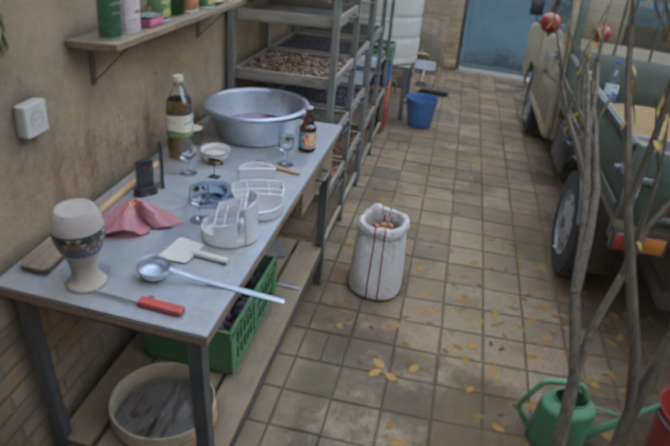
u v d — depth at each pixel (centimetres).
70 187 166.1
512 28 691.0
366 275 278.4
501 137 512.3
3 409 150.1
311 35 348.9
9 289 136.9
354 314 274.4
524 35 691.7
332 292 288.8
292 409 219.9
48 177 154.9
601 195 243.9
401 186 403.8
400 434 212.4
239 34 277.1
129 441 167.6
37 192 151.3
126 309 133.8
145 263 147.1
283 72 265.6
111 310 133.0
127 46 152.1
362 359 247.5
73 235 127.5
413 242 338.0
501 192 408.6
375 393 230.3
